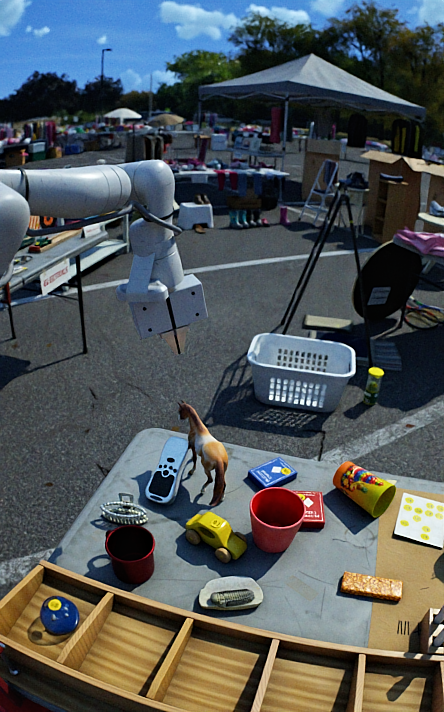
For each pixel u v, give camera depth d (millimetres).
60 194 534
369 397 2650
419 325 3719
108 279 4279
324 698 598
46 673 583
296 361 3093
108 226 6072
